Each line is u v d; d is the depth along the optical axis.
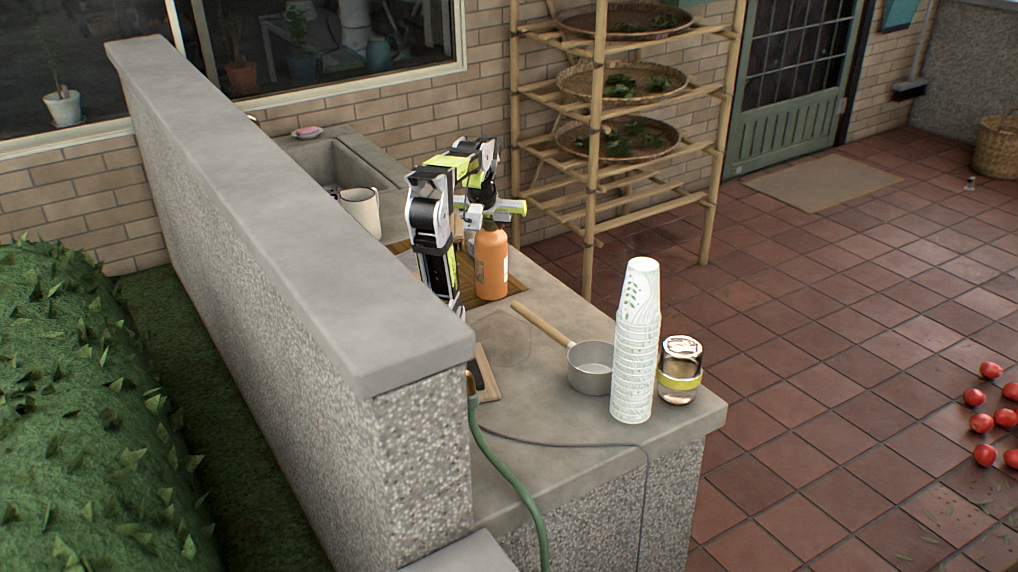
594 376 1.543
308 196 1.454
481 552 1.218
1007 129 4.403
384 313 1.107
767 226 3.906
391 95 3.084
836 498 2.387
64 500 1.117
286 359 1.486
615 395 1.495
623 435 1.477
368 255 1.255
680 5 3.483
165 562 1.124
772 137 4.429
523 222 3.738
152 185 2.678
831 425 2.663
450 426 1.121
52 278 1.756
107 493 1.158
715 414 1.540
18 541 1.034
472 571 1.189
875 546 2.230
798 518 2.326
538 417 1.526
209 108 1.899
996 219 3.903
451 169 1.389
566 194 3.800
